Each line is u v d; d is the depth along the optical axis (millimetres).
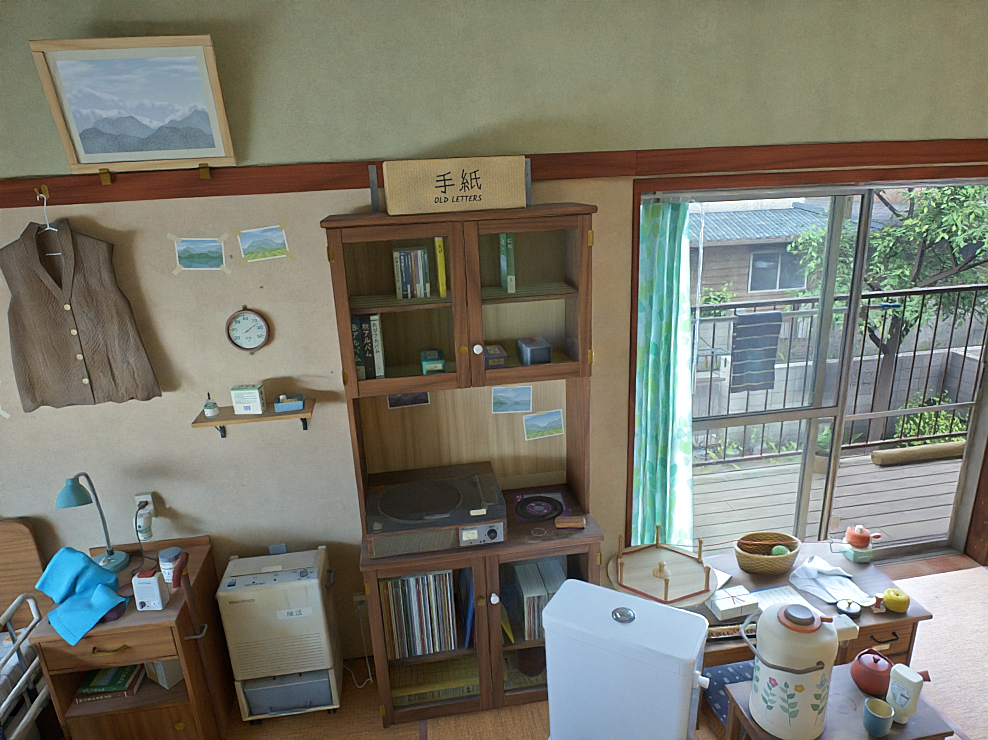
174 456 2217
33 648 2148
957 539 3064
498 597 2114
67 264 1909
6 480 2152
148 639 1901
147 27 1830
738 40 2092
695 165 2171
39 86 1831
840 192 2407
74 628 1846
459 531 2002
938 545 3092
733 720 1759
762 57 2120
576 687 1573
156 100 1827
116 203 1954
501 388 2287
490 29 1971
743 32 2087
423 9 1926
